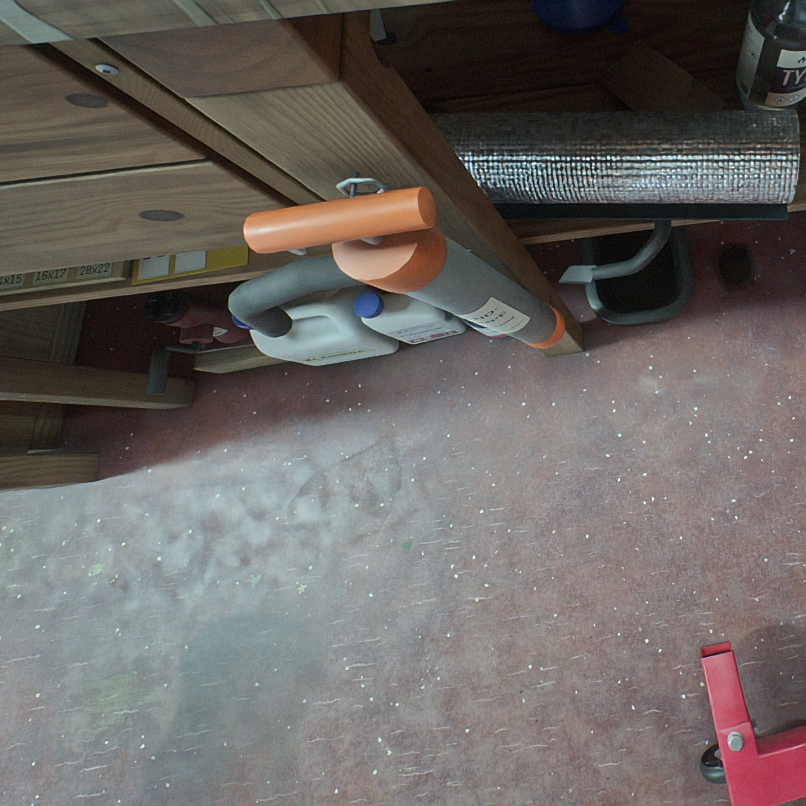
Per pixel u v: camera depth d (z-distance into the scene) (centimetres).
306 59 24.8
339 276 39.6
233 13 21.4
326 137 30.8
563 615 95.8
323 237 31.7
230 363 102.2
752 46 58.1
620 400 107.4
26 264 41.9
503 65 70.5
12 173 31.0
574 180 55.3
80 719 90.2
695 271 116.0
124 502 100.6
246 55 24.1
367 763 88.9
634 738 90.4
